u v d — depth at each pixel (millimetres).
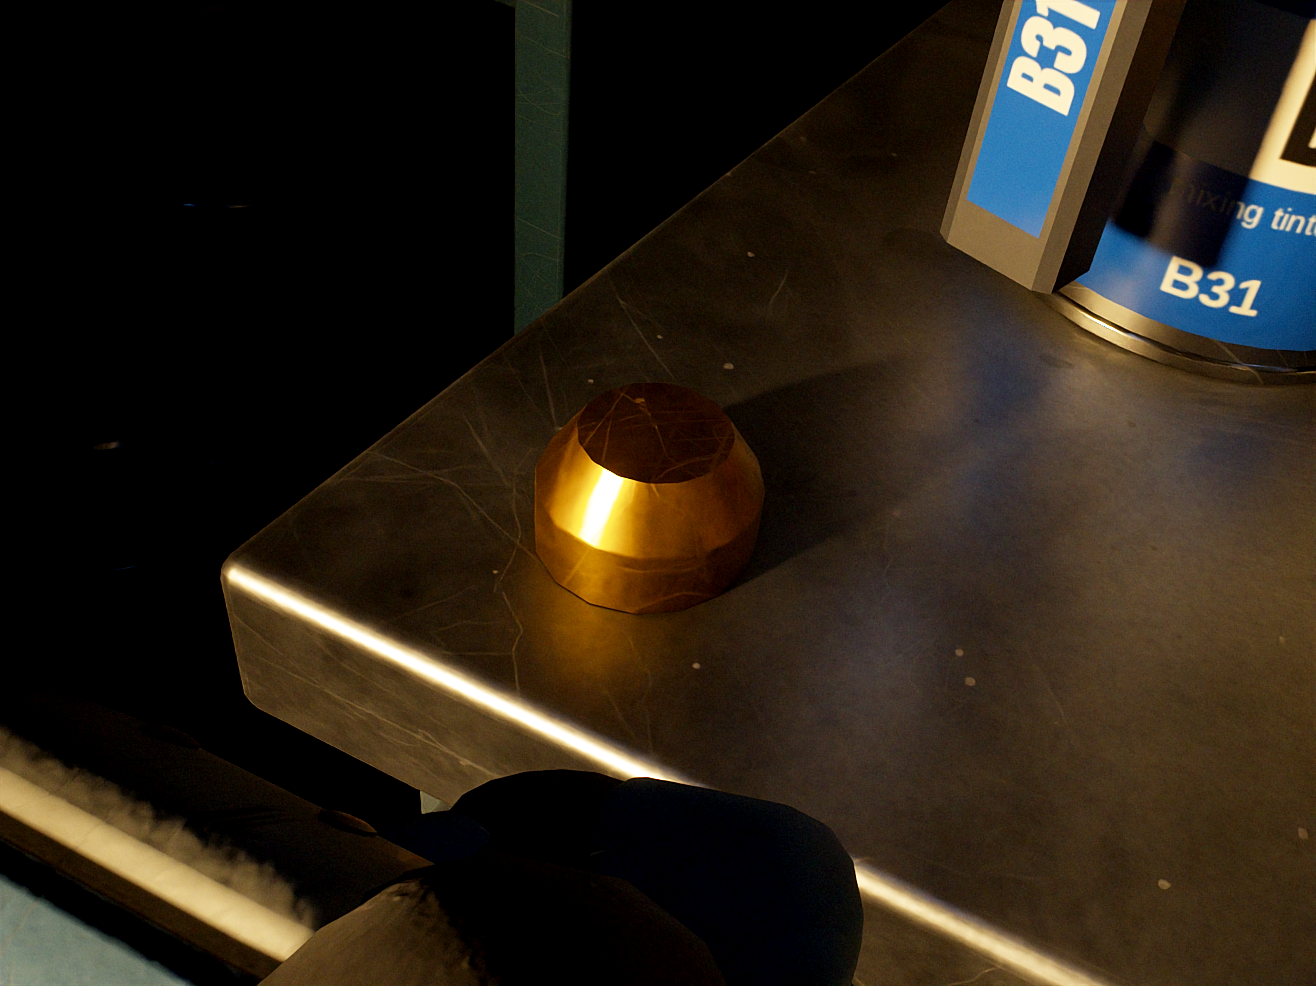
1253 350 276
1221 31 238
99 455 963
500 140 788
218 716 992
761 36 542
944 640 204
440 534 198
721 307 261
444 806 234
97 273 613
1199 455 257
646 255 269
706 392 239
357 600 185
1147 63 197
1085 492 240
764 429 234
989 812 181
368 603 185
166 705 975
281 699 199
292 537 191
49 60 568
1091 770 190
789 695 189
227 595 188
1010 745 191
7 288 593
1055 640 209
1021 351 272
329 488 201
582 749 176
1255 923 176
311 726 200
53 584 877
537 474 195
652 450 190
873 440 239
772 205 296
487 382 228
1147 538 234
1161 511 241
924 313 275
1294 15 231
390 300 645
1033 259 213
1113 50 191
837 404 245
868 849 172
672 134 499
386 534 196
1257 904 179
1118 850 181
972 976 171
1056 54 195
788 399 242
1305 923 178
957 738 190
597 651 187
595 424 192
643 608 194
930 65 378
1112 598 220
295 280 626
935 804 180
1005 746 190
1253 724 205
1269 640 220
